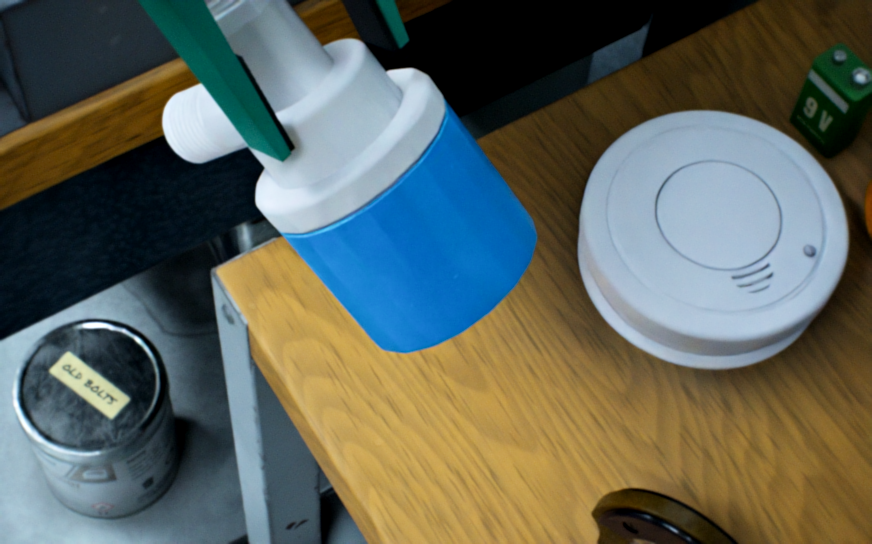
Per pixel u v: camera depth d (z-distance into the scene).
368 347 0.654
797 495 0.634
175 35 0.396
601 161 0.665
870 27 0.745
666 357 0.657
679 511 0.566
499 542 0.618
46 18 0.581
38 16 0.577
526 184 0.695
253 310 0.659
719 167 0.662
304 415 0.640
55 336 1.187
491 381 0.650
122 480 1.199
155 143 0.700
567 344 0.660
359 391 0.645
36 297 0.746
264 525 0.867
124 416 1.161
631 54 0.894
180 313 1.348
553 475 0.632
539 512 0.625
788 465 0.640
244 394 0.732
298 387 0.644
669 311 0.633
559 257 0.679
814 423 0.649
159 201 0.739
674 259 0.641
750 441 0.644
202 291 1.359
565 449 0.638
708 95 0.722
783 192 0.659
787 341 0.662
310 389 0.644
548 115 0.712
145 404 1.166
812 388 0.656
